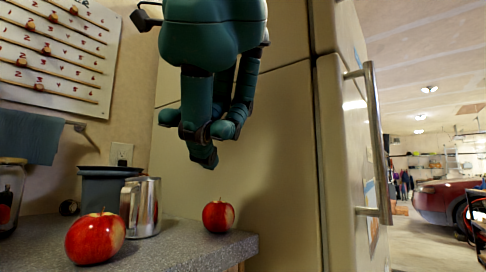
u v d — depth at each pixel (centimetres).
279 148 51.8
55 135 63.3
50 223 52.0
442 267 244.8
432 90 493.2
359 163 53.2
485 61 384.1
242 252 40.8
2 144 54.9
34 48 65.7
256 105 58.2
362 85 77.8
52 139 62.6
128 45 91.9
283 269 46.5
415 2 257.9
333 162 43.6
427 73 433.8
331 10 49.2
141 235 40.7
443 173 980.4
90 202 47.5
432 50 354.9
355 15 86.0
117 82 86.5
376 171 41.7
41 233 43.3
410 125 870.0
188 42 20.1
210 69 21.9
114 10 88.6
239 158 59.0
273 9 59.8
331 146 44.3
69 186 70.6
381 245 71.8
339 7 55.4
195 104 24.0
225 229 45.2
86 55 77.5
